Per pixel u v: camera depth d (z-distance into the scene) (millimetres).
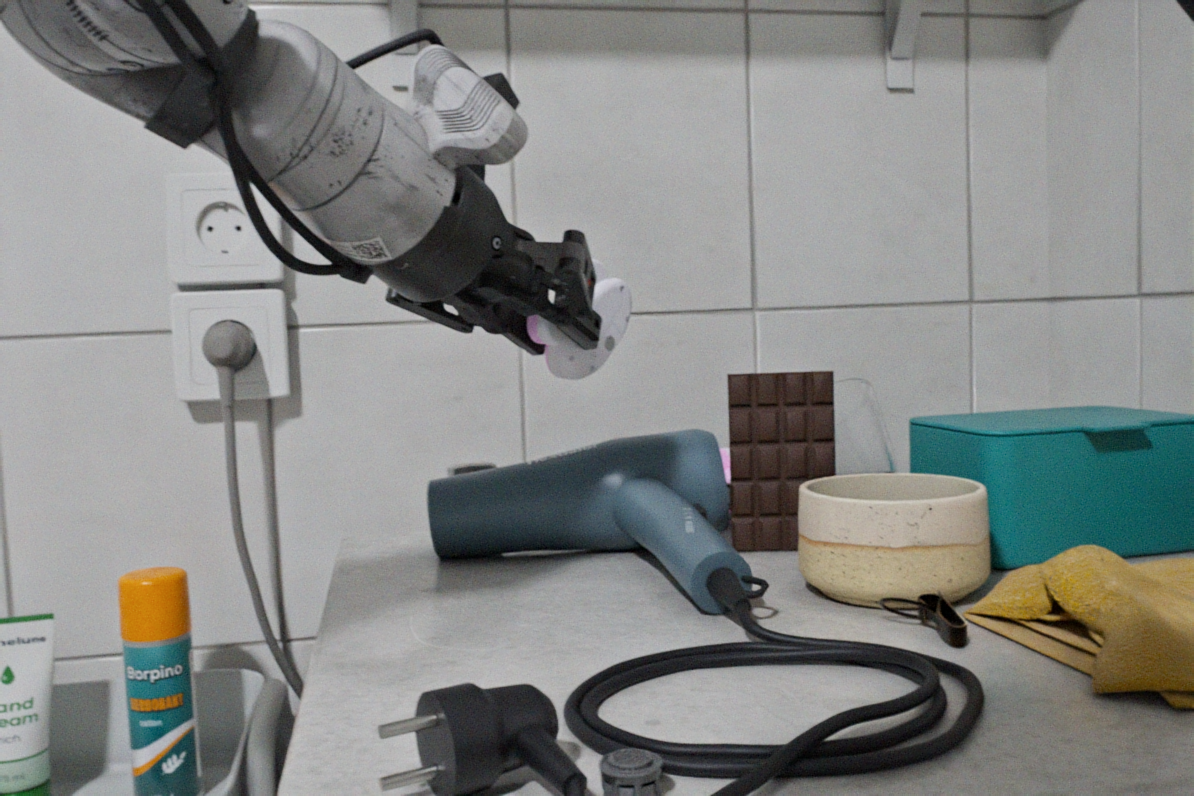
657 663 484
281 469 868
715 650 507
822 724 390
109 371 840
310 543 876
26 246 822
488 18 876
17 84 814
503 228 568
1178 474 672
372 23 859
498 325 652
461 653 529
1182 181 809
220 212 832
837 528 578
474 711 361
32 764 744
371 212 505
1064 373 966
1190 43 793
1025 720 416
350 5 857
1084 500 656
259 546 869
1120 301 886
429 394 886
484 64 877
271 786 653
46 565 840
